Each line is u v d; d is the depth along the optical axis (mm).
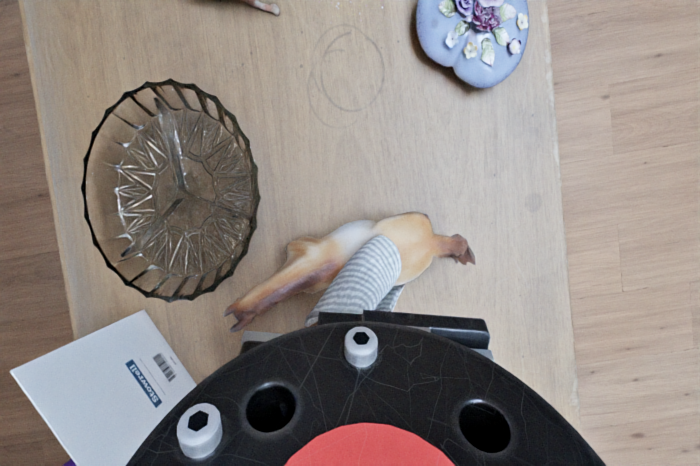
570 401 452
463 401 54
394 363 58
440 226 445
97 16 447
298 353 59
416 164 442
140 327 445
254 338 155
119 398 364
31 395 297
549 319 447
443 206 444
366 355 57
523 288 446
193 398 53
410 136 440
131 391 381
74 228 466
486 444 56
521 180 438
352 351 57
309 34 438
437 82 435
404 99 438
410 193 444
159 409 399
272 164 450
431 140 439
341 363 58
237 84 445
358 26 434
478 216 443
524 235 442
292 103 444
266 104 445
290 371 57
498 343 451
